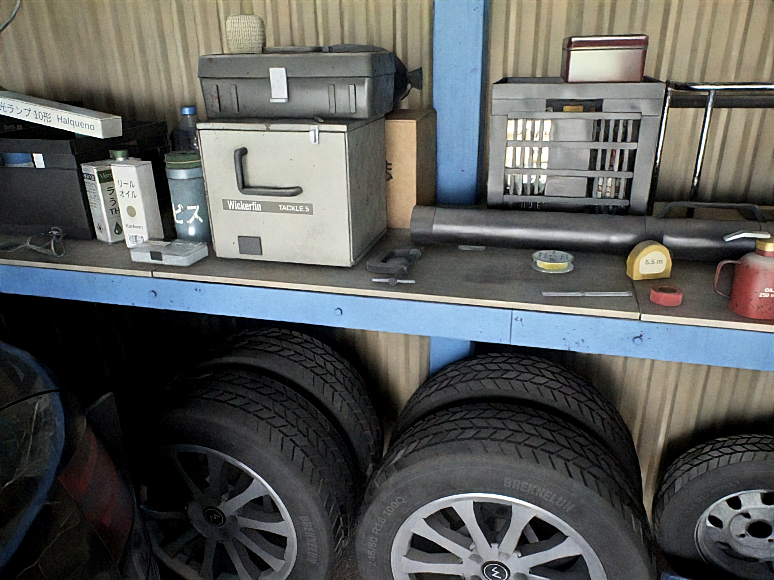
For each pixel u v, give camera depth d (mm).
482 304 1021
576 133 1233
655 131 1189
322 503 1444
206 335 2211
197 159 1275
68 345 2431
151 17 1800
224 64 1138
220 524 1582
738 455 1586
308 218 1139
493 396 1494
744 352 929
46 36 1935
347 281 1109
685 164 1572
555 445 1294
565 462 1262
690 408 1823
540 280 1095
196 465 1877
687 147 1553
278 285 1115
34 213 1391
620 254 1184
